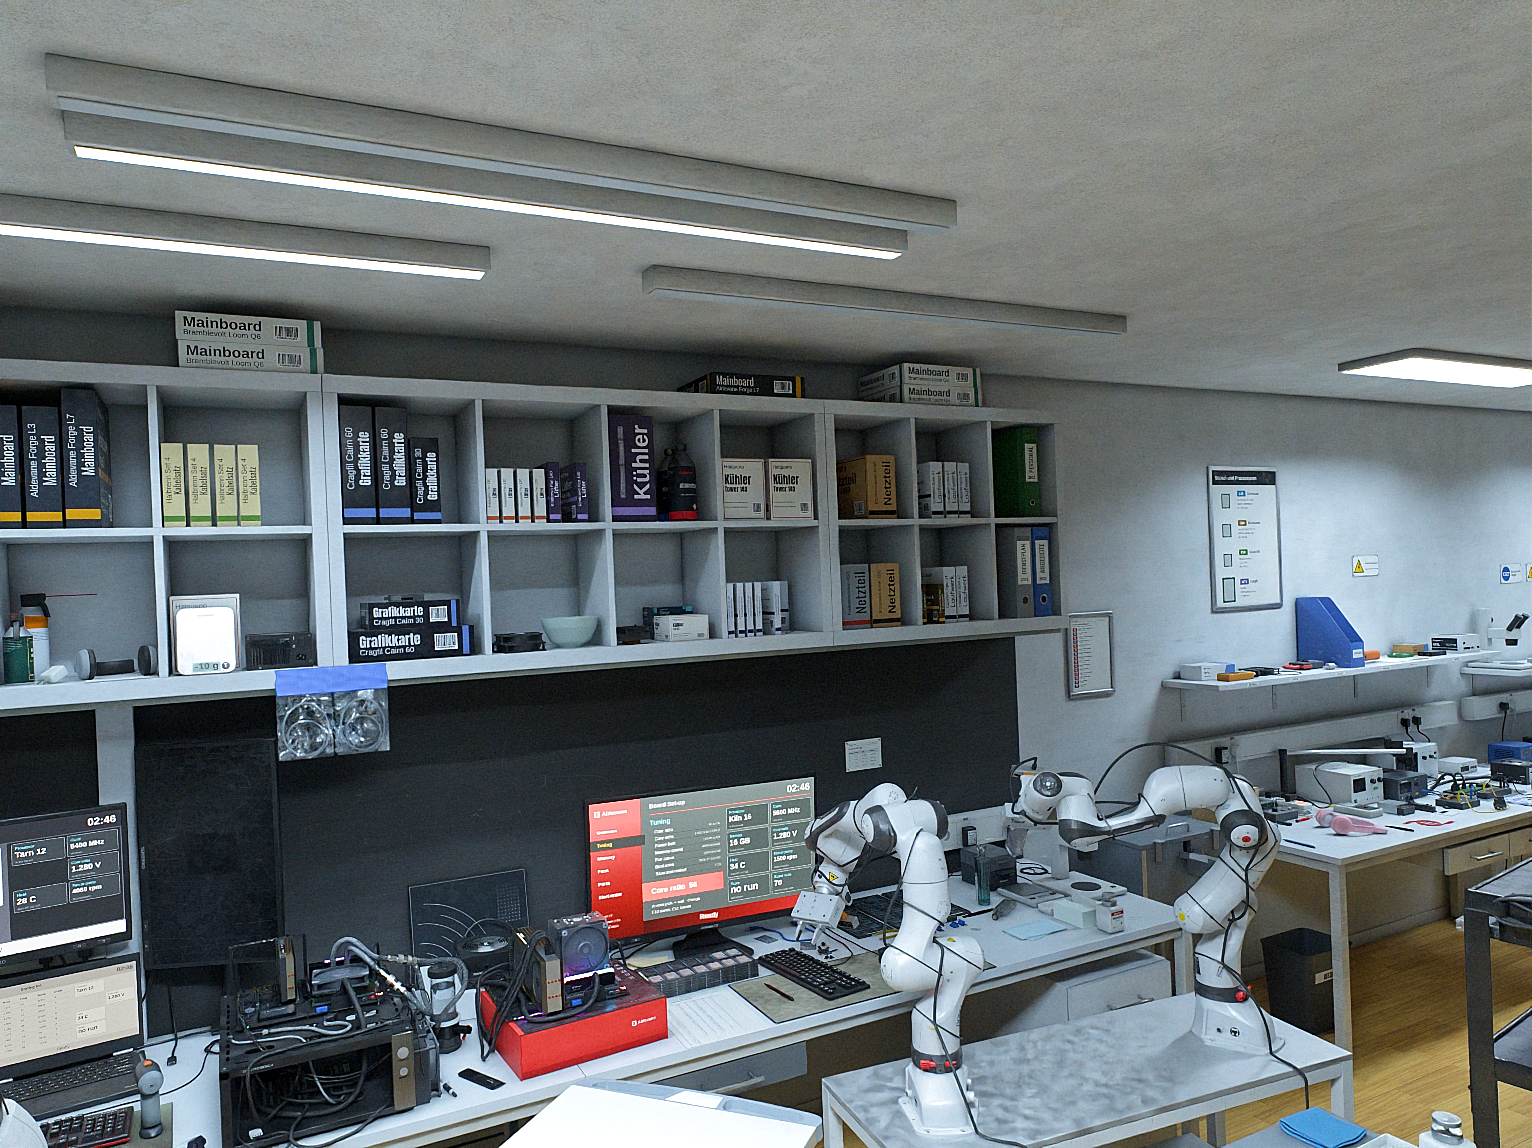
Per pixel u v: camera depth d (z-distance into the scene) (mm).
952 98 1624
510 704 3081
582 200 1894
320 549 2579
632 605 3264
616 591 3240
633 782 3254
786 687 3508
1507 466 5536
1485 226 2376
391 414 2672
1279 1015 4096
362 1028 2233
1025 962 2935
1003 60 1509
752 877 3115
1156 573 4327
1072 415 4126
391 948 2919
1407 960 4693
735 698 3420
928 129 1734
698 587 3228
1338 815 4116
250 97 1493
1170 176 1990
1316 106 1706
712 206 2014
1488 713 5315
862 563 3658
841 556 3618
